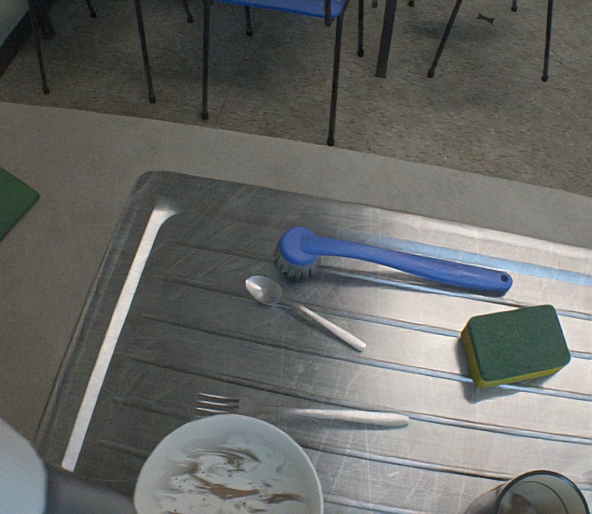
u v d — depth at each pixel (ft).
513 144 6.141
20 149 2.223
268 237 2.027
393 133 6.184
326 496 1.574
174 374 1.769
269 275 1.951
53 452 1.606
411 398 1.735
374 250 1.861
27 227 2.028
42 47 6.991
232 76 6.626
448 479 1.604
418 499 1.575
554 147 6.136
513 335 1.721
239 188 2.102
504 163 5.998
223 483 1.574
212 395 1.712
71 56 6.873
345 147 6.074
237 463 1.578
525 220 2.057
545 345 1.703
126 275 1.922
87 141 2.239
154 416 1.698
